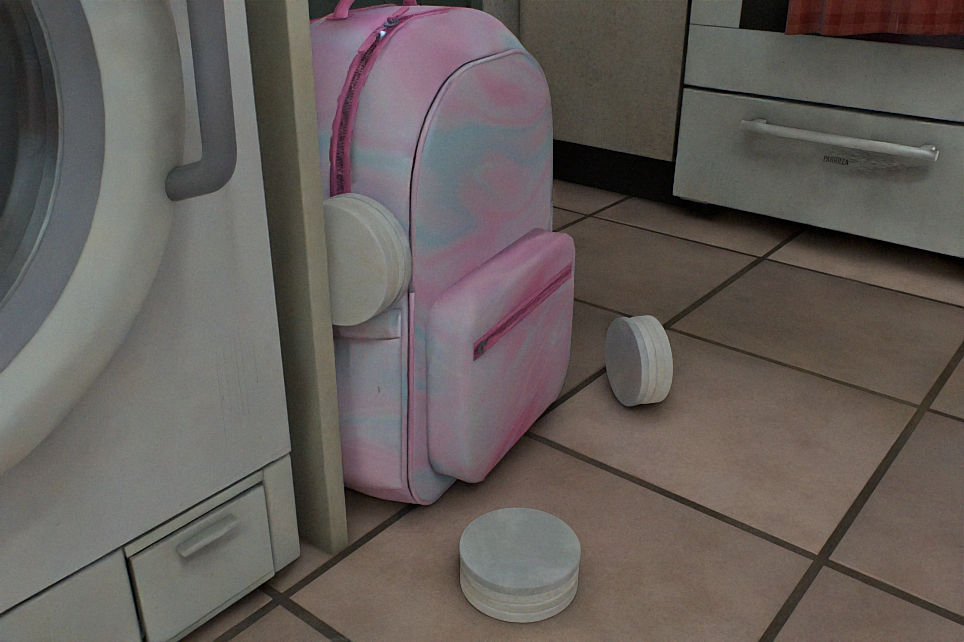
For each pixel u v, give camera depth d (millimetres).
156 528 634
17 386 473
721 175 1536
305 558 788
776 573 774
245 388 660
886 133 1344
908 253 1479
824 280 1372
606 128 1660
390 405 772
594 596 747
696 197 1580
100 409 568
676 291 1330
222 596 699
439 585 758
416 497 822
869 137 1361
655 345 976
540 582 707
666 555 794
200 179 491
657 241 1524
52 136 483
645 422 996
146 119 486
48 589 579
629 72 1592
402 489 815
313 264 674
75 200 483
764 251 1483
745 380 1085
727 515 848
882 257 1462
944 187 1318
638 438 966
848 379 1088
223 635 708
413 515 843
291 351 723
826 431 982
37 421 486
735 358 1136
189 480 642
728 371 1105
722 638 706
